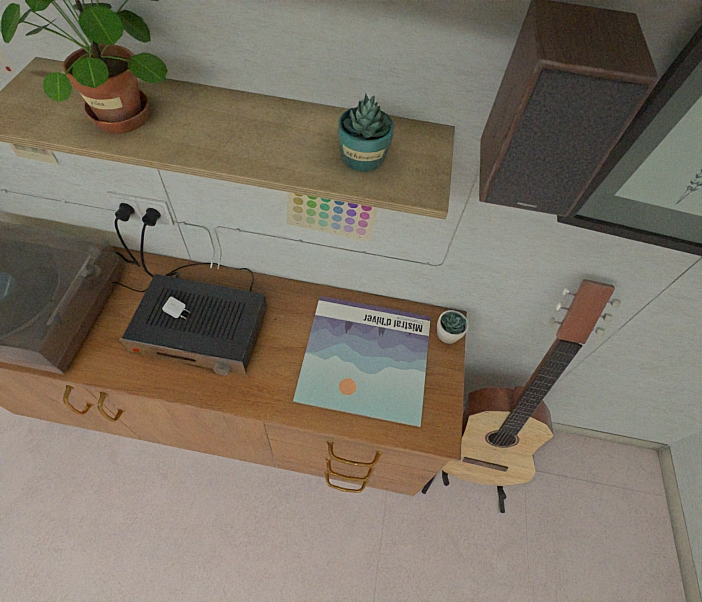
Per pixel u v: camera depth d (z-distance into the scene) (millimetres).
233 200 1091
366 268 1217
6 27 609
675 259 993
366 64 759
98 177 1110
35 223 1323
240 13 728
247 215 1127
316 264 1243
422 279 1213
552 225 976
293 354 1184
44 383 1200
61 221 1292
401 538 1631
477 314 1302
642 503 1747
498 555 1620
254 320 1142
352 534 1628
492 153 677
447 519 1674
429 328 1241
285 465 1486
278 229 1150
